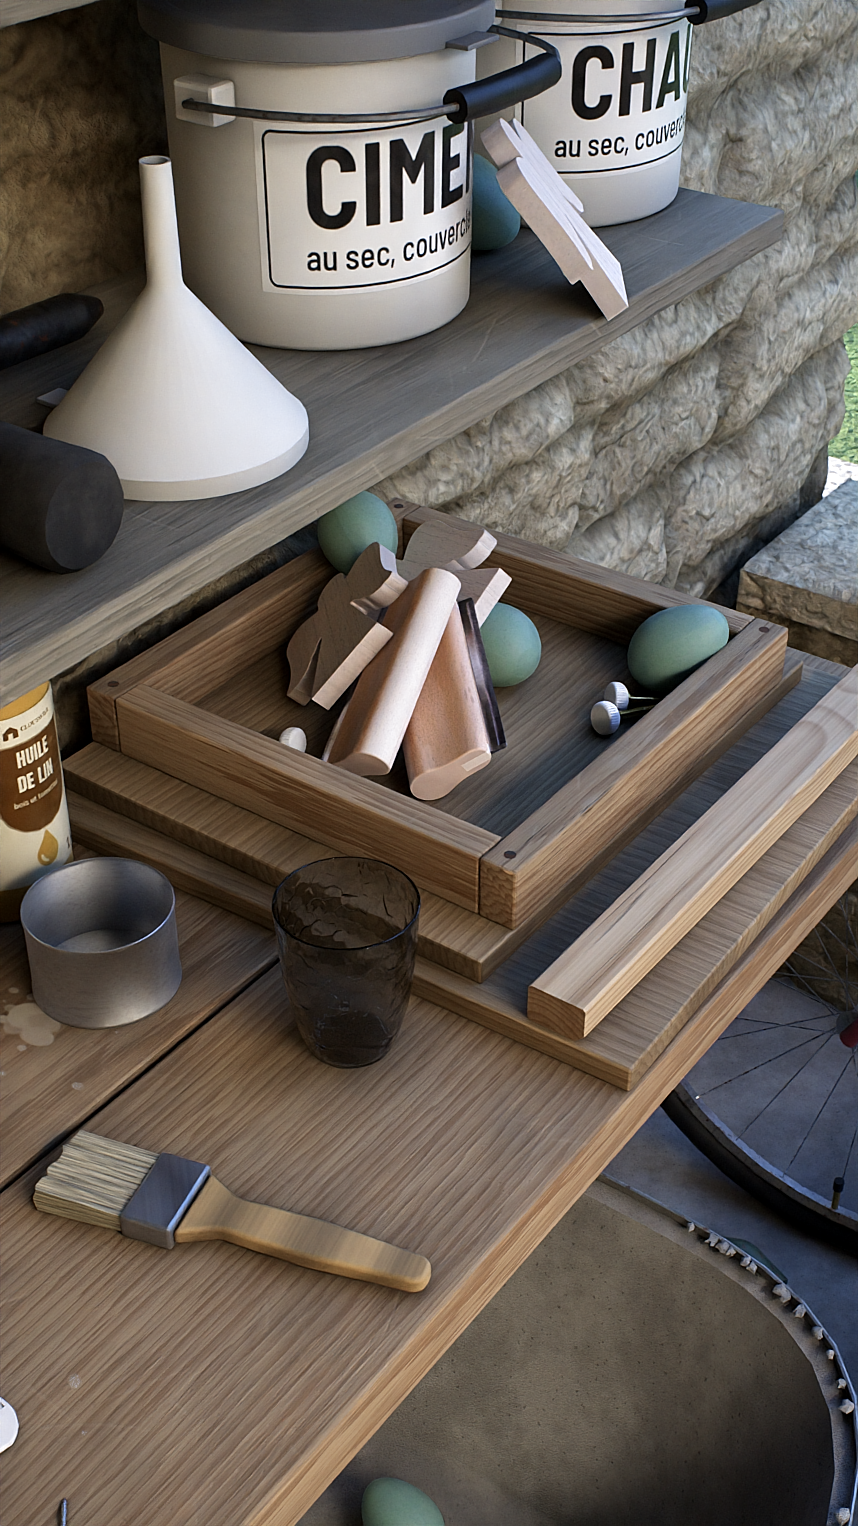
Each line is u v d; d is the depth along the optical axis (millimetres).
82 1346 952
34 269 1196
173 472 959
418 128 1063
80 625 869
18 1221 1018
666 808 1297
